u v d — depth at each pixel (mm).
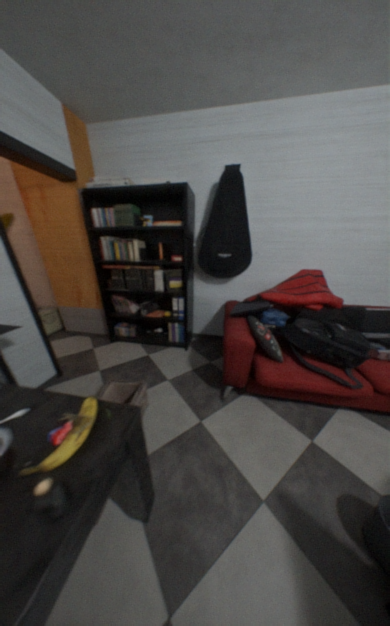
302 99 1163
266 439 966
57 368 1389
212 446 929
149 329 2114
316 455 892
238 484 779
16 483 330
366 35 831
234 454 894
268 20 780
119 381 1091
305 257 1541
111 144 1460
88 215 1453
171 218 1595
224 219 1394
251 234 1544
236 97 1173
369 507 712
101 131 1436
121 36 843
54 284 1878
